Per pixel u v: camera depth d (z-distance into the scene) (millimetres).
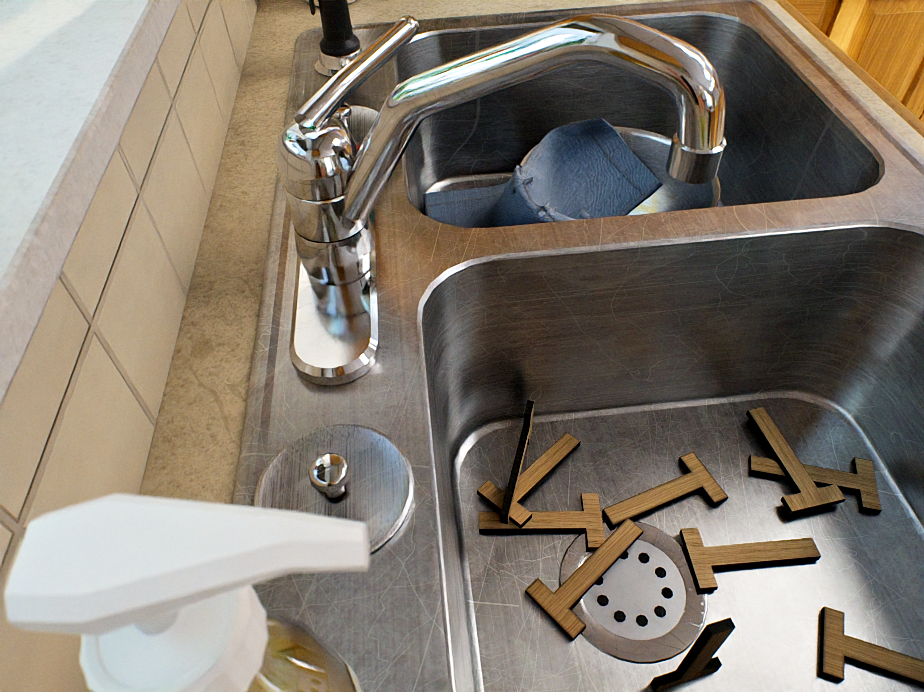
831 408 615
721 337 571
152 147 433
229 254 500
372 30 754
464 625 450
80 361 317
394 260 486
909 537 530
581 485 570
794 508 537
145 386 386
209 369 424
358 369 407
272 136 611
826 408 616
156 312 413
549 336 548
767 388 626
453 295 494
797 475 557
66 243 288
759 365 601
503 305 519
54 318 298
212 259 496
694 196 738
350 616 315
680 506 554
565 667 473
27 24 403
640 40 299
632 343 564
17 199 281
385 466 366
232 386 414
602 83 811
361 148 404
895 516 543
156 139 441
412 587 323
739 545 522
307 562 109
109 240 359
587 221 511
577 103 825
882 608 494
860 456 581
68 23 403
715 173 333
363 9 800
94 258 340
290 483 360
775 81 701
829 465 576
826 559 520
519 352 557
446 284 481
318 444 377
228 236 514
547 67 321
